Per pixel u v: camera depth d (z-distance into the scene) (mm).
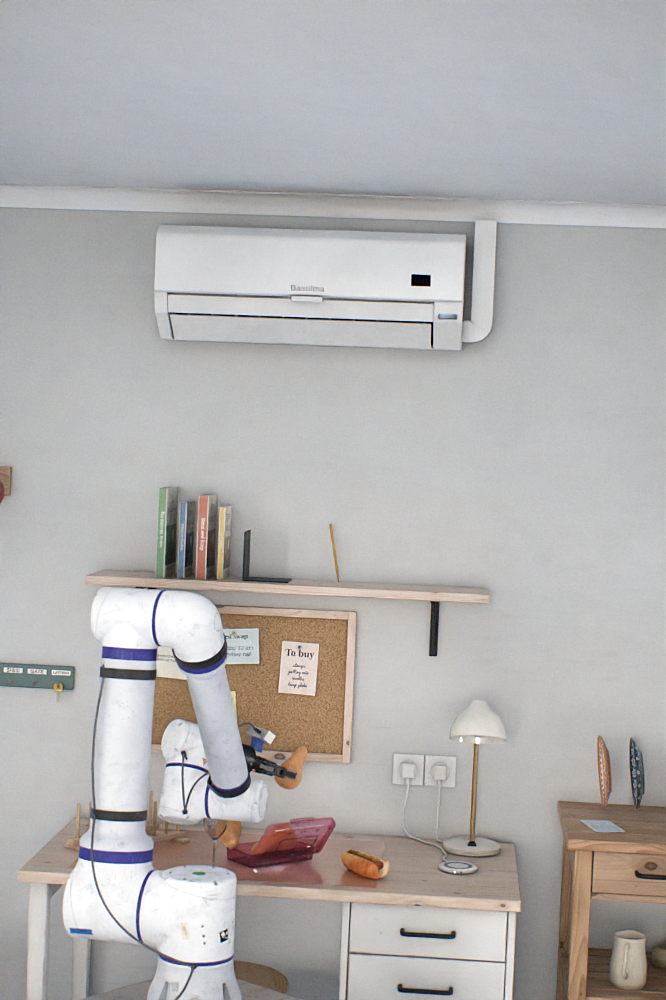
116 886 3653
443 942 4130
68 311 4760
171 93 3370
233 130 3748
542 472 4678
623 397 4656
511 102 3320
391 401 4702
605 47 2837
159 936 3631
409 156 3990
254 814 4028
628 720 4682
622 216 4630
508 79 3115
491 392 4681
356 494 4717
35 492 4782
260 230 4535
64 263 4756
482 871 4363
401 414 4701
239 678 4745
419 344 4588
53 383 4769
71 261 4755
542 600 4689
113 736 3689
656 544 4661
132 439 4757
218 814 4054
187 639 3683
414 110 3440
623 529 4667
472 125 3574
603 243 4647
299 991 4771
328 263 4493
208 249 4515
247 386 4730
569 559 4680
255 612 4730
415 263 4477
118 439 4760
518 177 4229
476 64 3004
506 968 4121
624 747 4685
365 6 2637
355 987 4149
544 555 4684
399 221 4685
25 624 4796
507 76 3090
